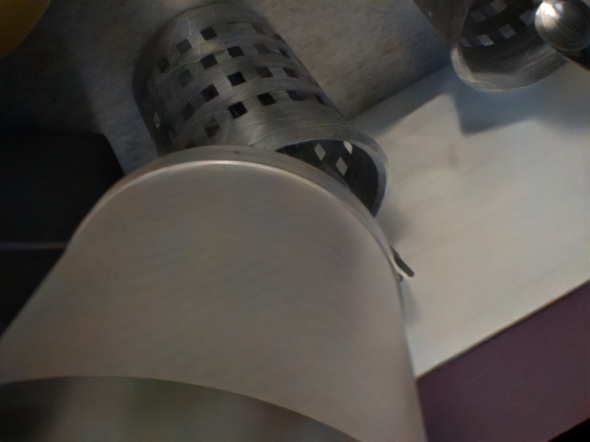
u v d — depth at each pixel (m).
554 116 0.573
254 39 0.481
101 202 0.130
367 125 0.616
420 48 0.602
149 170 0.129
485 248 0.536
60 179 0.479
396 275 0.133
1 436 0.059
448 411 0.489
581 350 0.485
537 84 0.591
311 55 0.564
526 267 0.521
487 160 0.570
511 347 0.498
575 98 0.576
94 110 0.524
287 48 0.498
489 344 0.503
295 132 0.416
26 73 0.485
